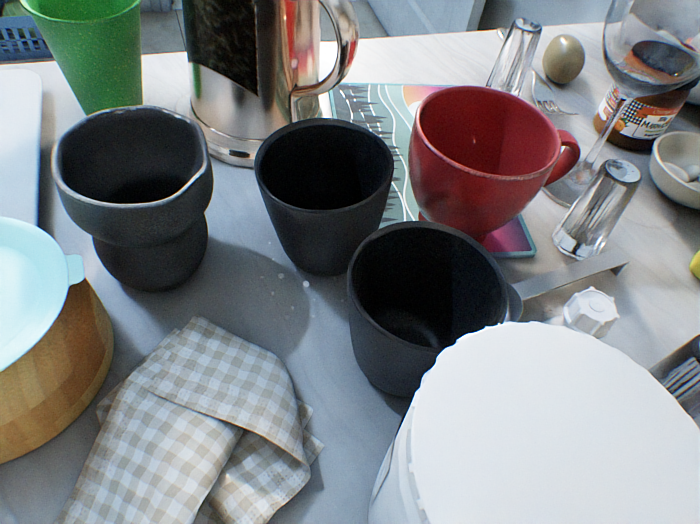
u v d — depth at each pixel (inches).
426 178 14.02
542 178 13.53
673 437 8.20
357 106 20.44
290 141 14.33
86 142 13.01
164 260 13.25
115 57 16.29
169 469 10.36
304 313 14.46
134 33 16.40
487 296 12.08
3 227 11.81
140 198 14.95
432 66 23.16
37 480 11.15
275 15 14.47
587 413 8.29
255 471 11.35
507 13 69.47
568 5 59.21
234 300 14.48
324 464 12.00
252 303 14.48
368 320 10.51
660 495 7.61
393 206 17.22
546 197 18.55
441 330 13.97
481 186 13.19
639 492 7.60
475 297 12.56
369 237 11.95
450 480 7.42
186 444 10.73
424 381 8.36
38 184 15.55
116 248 12.87
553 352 8.93
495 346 8.88
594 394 8.52
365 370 12.54
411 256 13.03
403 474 8.12
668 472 7.83
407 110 20.63
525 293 14.76
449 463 7.56
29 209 14.79
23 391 10.47
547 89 22.46
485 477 7.50
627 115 19.87
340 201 16.06
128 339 13.41
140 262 13.08
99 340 12.16
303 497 11.51
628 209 18.63
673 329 15.50
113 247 12.88
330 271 14.58
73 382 11.36
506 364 8.69
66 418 11.61
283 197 15.02
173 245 13.18
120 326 13.61
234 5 14.09
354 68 22.38
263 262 15.41
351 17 13.29
